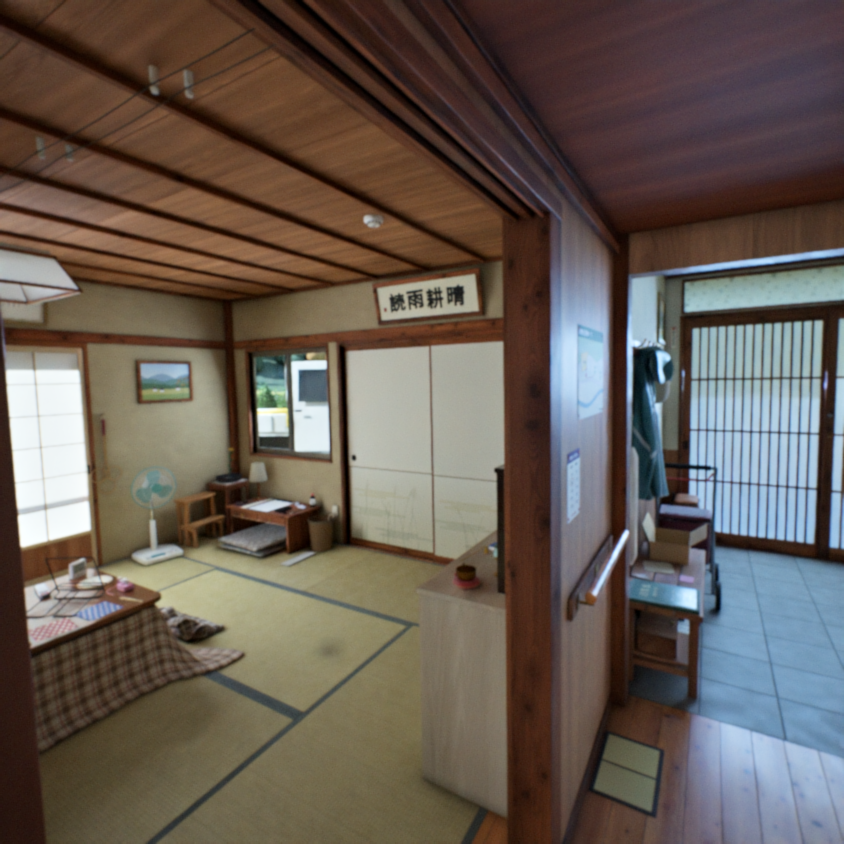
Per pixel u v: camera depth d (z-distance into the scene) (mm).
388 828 1563
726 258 1799
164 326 4305
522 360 1256
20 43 1174
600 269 1770
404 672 2394
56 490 3641
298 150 1747
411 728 2009
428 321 3680
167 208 2295
